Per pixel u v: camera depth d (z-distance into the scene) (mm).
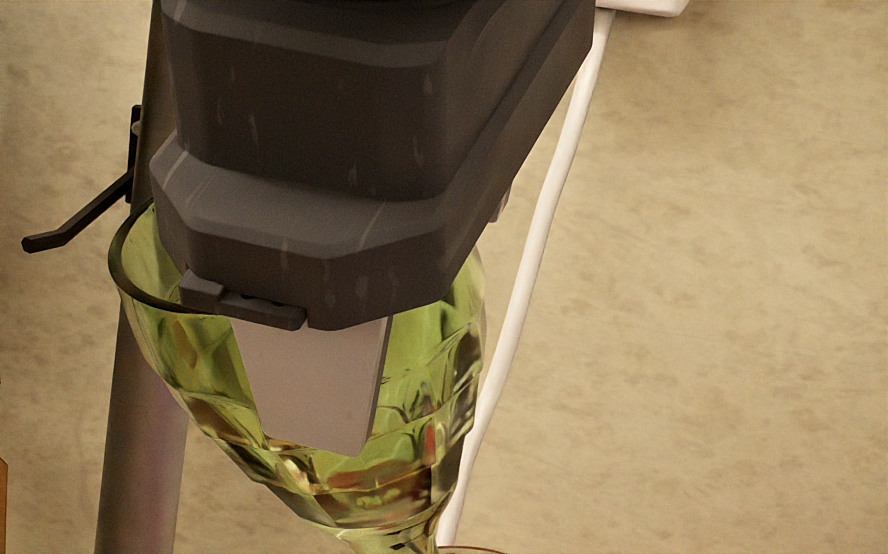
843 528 759
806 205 711
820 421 743
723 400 747
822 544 763
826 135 699
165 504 738
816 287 722
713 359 741
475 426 703
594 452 766
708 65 697
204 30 383
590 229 730
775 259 721
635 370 749
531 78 431
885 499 750
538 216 690
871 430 740
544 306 746
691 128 708
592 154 719
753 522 765
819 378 736
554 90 451
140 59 738
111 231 769
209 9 383
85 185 763
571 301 743
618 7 671
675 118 707
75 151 758
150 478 730
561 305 745
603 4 672
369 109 384
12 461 820
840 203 708
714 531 770
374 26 380
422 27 379
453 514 709
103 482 738
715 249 724
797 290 724
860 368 731
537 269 694
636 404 755
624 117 711
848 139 698
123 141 753
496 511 785
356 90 382
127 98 745
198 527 815
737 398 746
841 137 698
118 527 737
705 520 769
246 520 809
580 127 685
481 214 424
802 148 703
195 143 408
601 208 726
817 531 761
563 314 746
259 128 397
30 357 798
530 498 780
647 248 729
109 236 770
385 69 376
